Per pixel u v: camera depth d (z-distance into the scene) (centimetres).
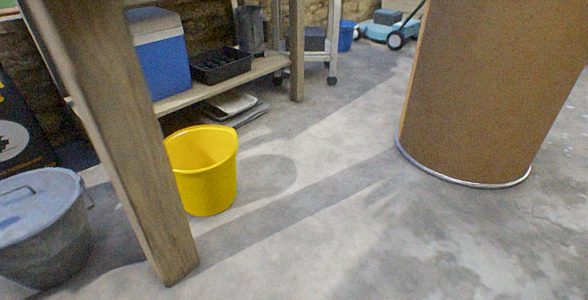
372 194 119.0
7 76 113.6
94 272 93.2
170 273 86.5
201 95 135.5
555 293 85.7
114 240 102.8
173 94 135.5
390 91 194.5
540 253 96.5
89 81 53.4
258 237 103.0
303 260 95.6
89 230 95.6
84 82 52.8
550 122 108.4
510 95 99.3
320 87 201.1
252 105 161.3
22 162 121.9
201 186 100.0
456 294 86.0
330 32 212.8
